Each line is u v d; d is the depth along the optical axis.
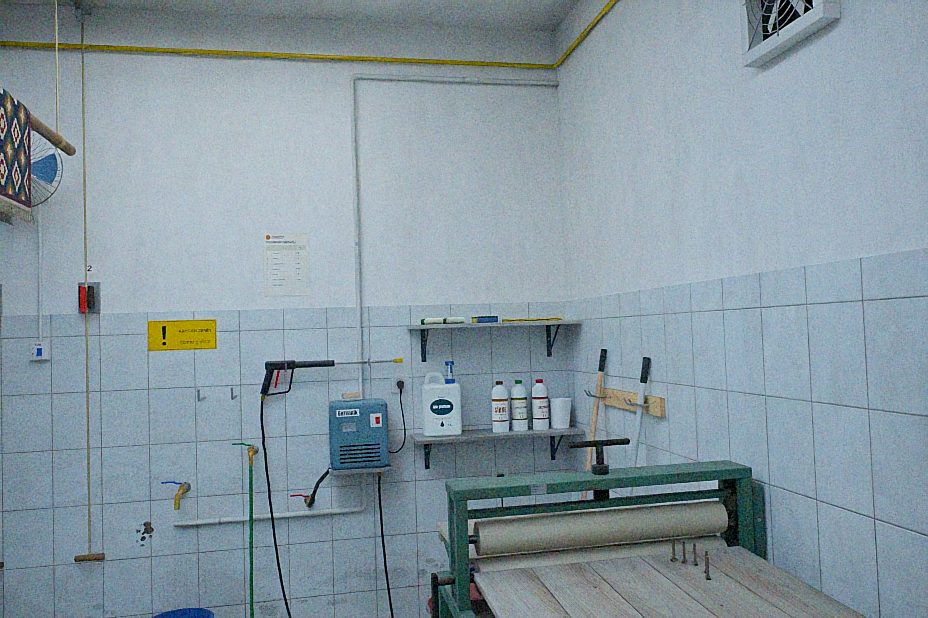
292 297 3.489
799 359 1.934
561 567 1.937
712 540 2.101
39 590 3.208
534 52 3.789
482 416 3.642
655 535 2.047
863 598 1.727
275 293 3.470
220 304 3.421
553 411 3.555
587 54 3.379
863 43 1.693
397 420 3.556
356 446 3.313
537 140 3.771
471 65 3.718
